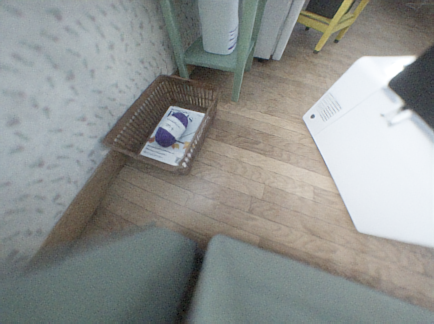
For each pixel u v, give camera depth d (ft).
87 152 0.973
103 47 0.832
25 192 0.689
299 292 0.332
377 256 0.993
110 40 0.856
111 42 0.867
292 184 1.274
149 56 1.222
